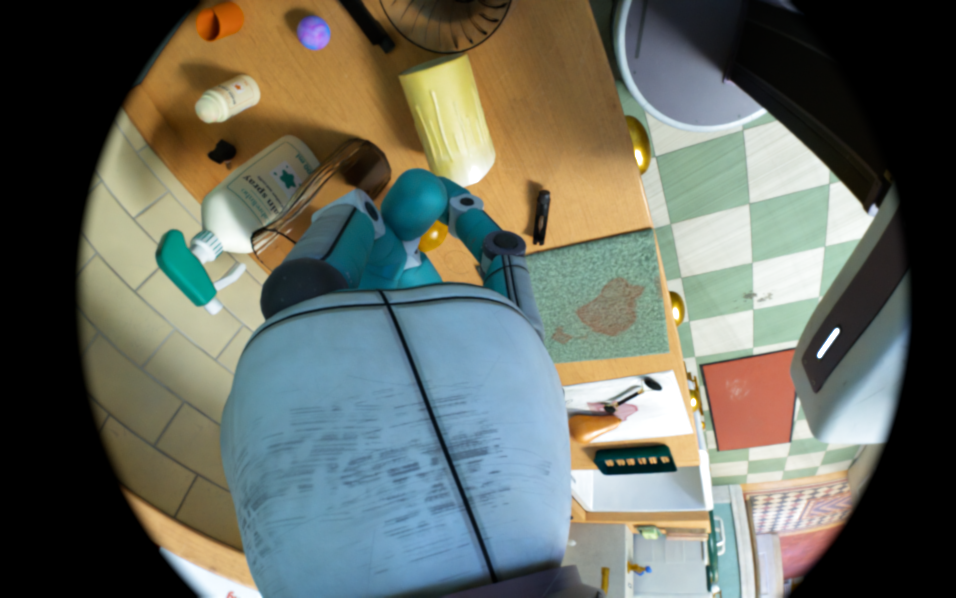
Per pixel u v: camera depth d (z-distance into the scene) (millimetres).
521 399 57
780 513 3424
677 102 922
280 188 436
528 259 552
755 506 3348
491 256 121
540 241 510
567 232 512
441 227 494
